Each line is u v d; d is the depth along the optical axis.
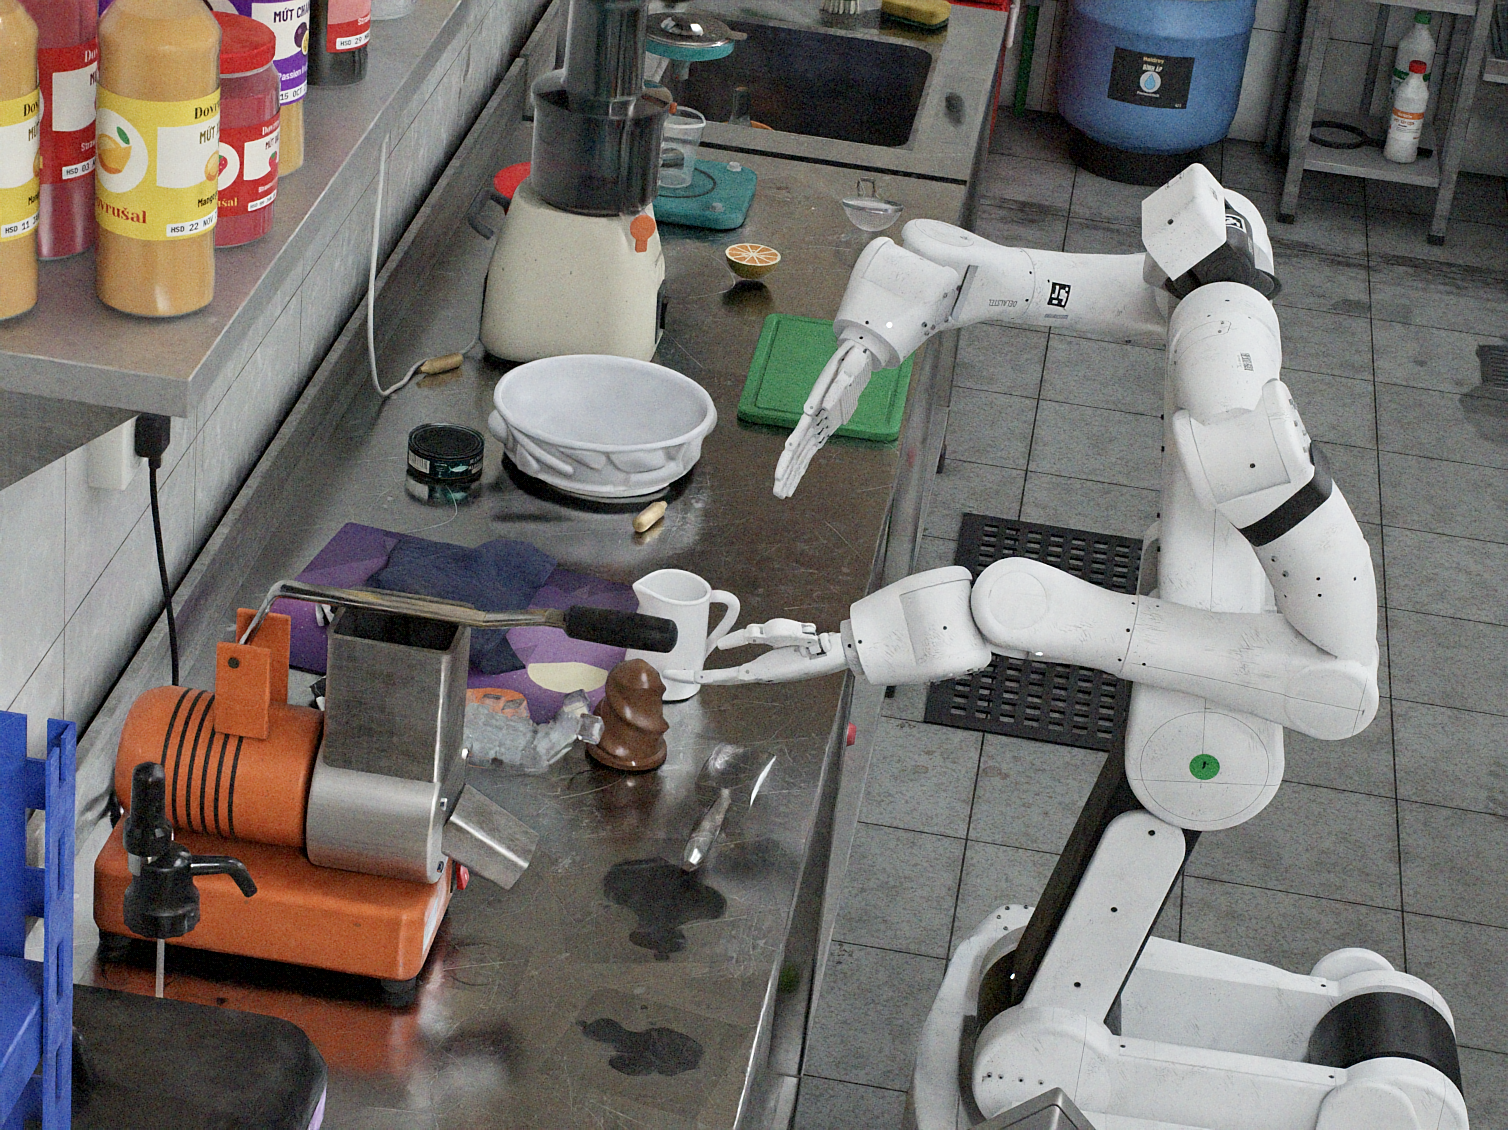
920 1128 3.568
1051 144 7.161
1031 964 3.528
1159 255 3.141
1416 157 6.901
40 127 2.361
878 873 4.588
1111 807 3.428
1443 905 4.663
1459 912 4.652
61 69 2.347
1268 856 4.729
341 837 2.822
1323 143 6.903
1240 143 7.282
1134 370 6.161
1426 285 6.668
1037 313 3.600
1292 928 4.573
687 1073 2.812
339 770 2.816
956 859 4.639
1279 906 4.618
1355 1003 3.617
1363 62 7.186
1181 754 3.340
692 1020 2.878
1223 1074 3.507
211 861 2.539
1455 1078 3.542
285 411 3.680
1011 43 6.853
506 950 2.941
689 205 4.450
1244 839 4.762
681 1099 2.780
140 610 3.205
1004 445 5.824
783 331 4.142
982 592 3.122
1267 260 3.265
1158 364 6.196
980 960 3.786
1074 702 5.047
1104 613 3.129
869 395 4.002
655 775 3.221
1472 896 4.692
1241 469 2.995
